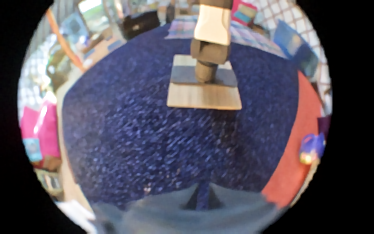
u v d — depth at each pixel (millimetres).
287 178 115
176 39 444
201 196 160
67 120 278
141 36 504
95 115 280
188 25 514
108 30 1629
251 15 1129
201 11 114
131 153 222
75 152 214
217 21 118
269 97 261
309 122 173
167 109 273
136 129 252
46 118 670
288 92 259
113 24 2992
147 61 376
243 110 252
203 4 100
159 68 349
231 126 235
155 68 351
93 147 228
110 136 245
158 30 522
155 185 182
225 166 190
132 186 179
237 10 1328
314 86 333
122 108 285
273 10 878
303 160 97
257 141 204
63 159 682
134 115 271
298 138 169
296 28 520
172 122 255
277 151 171
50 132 662
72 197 398
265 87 282
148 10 1021
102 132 251
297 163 123
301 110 216
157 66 356
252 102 260
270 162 162
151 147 228
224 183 169
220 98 266
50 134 640
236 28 512
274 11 870
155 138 238
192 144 225
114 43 886
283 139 182
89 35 2813
